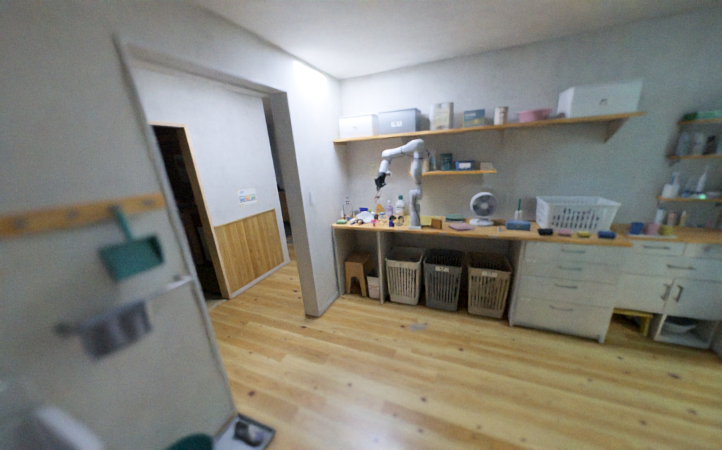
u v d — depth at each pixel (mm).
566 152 2005
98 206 901
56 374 840
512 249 2215
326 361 1870
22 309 766
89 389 918
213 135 2505
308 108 2053
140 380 1065
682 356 1731
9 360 749
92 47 874
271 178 3282
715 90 1619
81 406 900
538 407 1452
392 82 2333
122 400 1011
